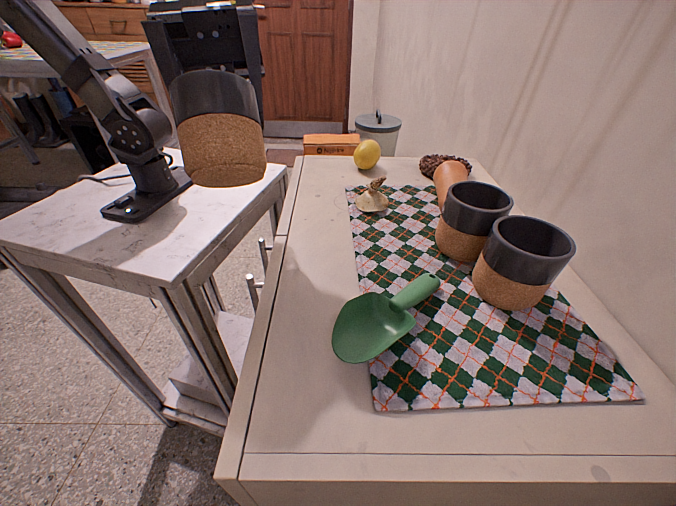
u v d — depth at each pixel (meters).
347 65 2.527
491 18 0.634
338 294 0.361
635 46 0.328
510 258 0.299
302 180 0.586
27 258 0.450
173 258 0.407
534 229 0.340
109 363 0.679
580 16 0.403
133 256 0.409
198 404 0.867
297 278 0.380
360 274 0.382
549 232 0.329
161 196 0.512
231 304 1.344
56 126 2.746
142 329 1.233
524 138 0.517
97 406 0.999
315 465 0.228
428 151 1.043
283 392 0.270
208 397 0.836
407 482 0.223
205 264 0.439
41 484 0.838
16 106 2.712
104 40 2.119
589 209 0.384
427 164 0.608
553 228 0.324
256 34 0.289
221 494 0.830
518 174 0.532
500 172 0.590
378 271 0.387
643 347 0.315
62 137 2.806
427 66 1.069
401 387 0.272
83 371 1.091
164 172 0.506
